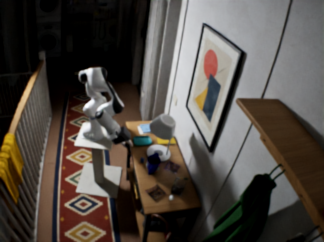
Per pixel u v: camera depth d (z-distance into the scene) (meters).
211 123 1.443
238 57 1.084
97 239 2.061
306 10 0.636
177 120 2.095
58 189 2.450
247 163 1.097
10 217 1.442
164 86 3.171
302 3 0.645
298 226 0.727
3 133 3.275
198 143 1.674
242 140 1.138
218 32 1.289
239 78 1.132
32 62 4.555
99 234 2.108
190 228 1.851
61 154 2.870
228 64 1.202
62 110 3.600
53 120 3.381
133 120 3.603
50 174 2.600
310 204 0.473
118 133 1.575
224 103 1.255
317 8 0.583
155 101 3.291
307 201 0.484
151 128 1.744
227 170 1.288
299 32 0.697
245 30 1.030
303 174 0.542
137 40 3.925
